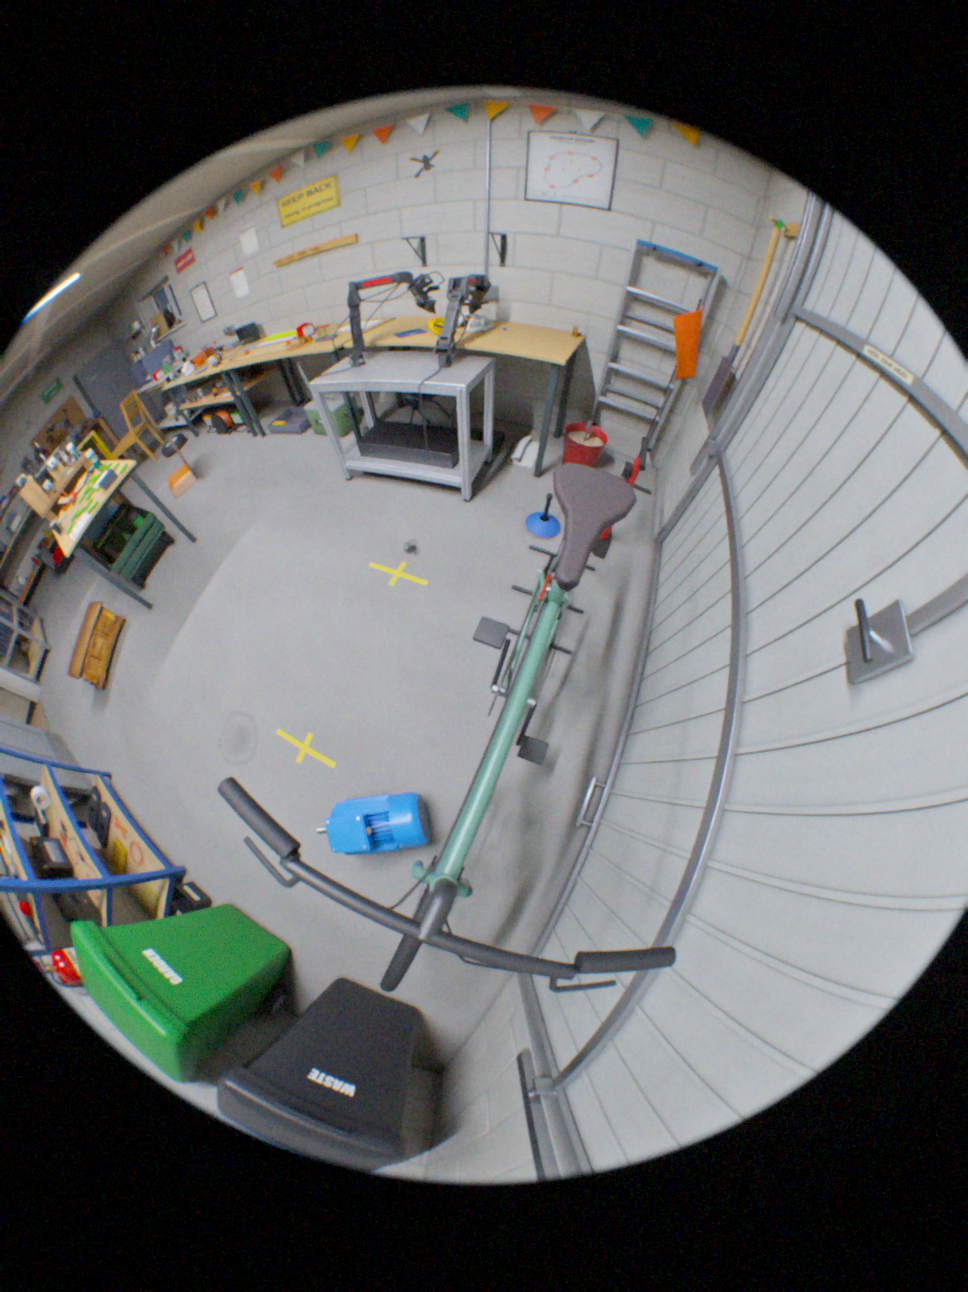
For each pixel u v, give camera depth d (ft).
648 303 3.096
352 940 2.837
